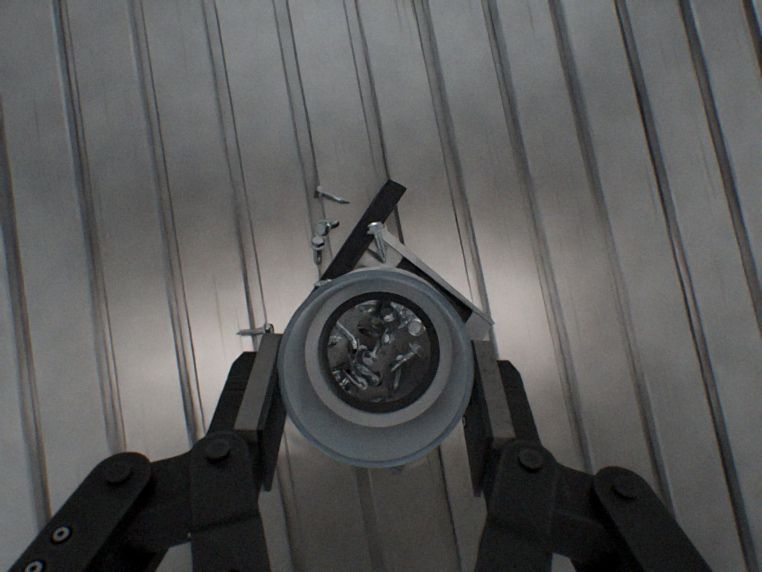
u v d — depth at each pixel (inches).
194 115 13.82
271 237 13.63
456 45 14.54
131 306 13.21
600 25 14.91
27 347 13.38
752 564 13.93
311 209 14.26
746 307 14.36
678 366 14.05
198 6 14.13
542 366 13.79
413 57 14.41
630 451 13.72
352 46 14.37
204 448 4.46
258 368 5.36
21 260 13.13
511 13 14.75
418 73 14.38
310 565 12.88
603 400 13.81
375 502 13.14
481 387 5.27
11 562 12.41
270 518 12.92
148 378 13.06
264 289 13.48
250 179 13.75
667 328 14.14
